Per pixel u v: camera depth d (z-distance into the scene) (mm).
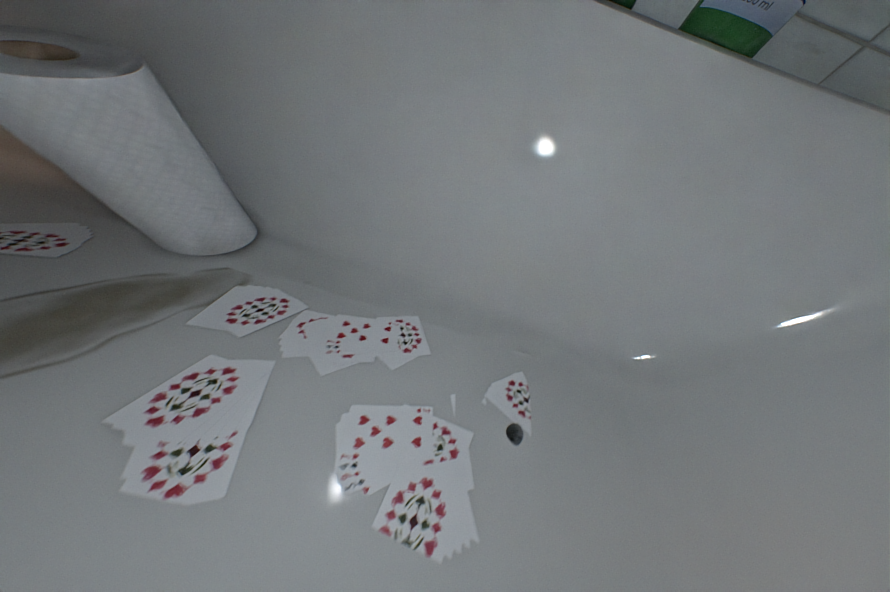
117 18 285
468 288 443
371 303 395
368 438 250
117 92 205
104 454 191
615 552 231
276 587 167
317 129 326
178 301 304
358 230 414
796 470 240
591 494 266
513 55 244
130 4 274
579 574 214
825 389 262
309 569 177
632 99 247
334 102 301
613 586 212
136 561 159
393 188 360
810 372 277
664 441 312
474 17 231
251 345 289
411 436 262
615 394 376
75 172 240
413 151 322
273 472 211
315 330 327
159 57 304
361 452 239
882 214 244
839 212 255
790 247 284
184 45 290
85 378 222
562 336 438
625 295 384
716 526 240
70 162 229
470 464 259
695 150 262
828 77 255
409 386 307
